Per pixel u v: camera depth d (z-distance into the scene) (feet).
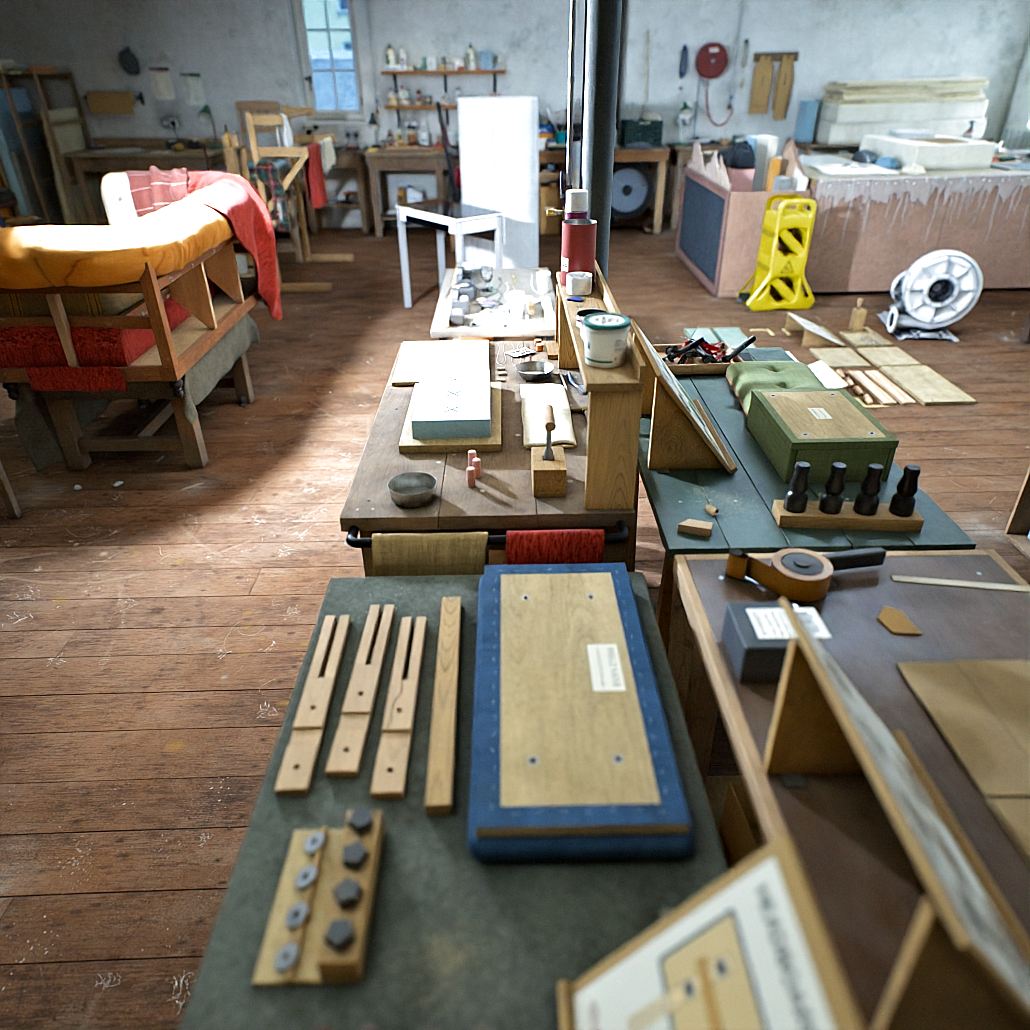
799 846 3.237
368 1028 2.542
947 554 5.115
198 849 6.313
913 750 3.679
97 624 8.854
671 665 6.266
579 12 26.614
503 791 3.395
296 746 3.833
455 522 5.508
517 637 4.299
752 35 27.058
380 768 3.707
